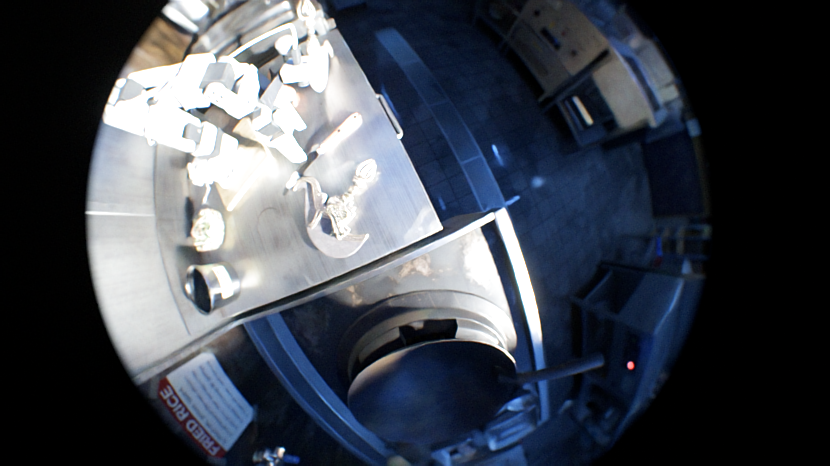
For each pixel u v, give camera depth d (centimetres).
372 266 35.5
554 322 105.4
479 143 111.0
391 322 31.0
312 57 13.8
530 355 32.4
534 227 108.7
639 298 50.5
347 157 29.3
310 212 28.1
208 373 16.7
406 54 114.2
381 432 23.3
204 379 15.1
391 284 33.4
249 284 28.4
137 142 14.4
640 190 110.4
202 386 13.7
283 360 35.7
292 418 26.2
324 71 27.7
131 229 12.7
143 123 7.0
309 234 28.0
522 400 29.9
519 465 24.6
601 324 84.1
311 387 37.7
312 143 29.4
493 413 23.4
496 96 112.7
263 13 22.0
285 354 37.7
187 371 12.9
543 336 105.0
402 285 33.4
